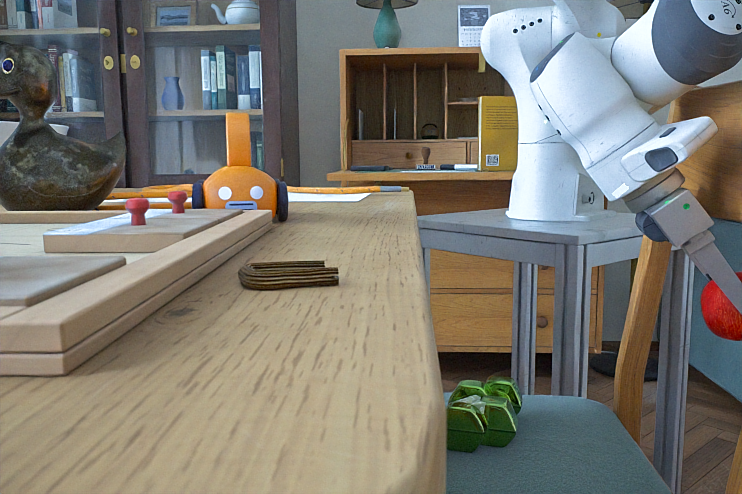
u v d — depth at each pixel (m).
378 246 0.322
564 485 0.643
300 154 2.602
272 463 0.095
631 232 1.055
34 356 0.133
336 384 0.128
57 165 0.452
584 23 1.104
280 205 0.434
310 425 0.109
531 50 1.149
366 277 0.240
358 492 0.087
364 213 0.506
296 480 0.090
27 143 0.452
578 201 1.175
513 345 1.520
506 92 2.433
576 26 1.108
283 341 0.158
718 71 0.646
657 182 0.682
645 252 0.833
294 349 0.151
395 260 0.279
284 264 0.238
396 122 2.533
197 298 0.207
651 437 1.812
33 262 0.193
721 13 0.624
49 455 0.098
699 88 0.756
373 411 0.114
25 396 0.123
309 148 2.597
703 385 2.212
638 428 0.860
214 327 0.171
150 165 2.266
